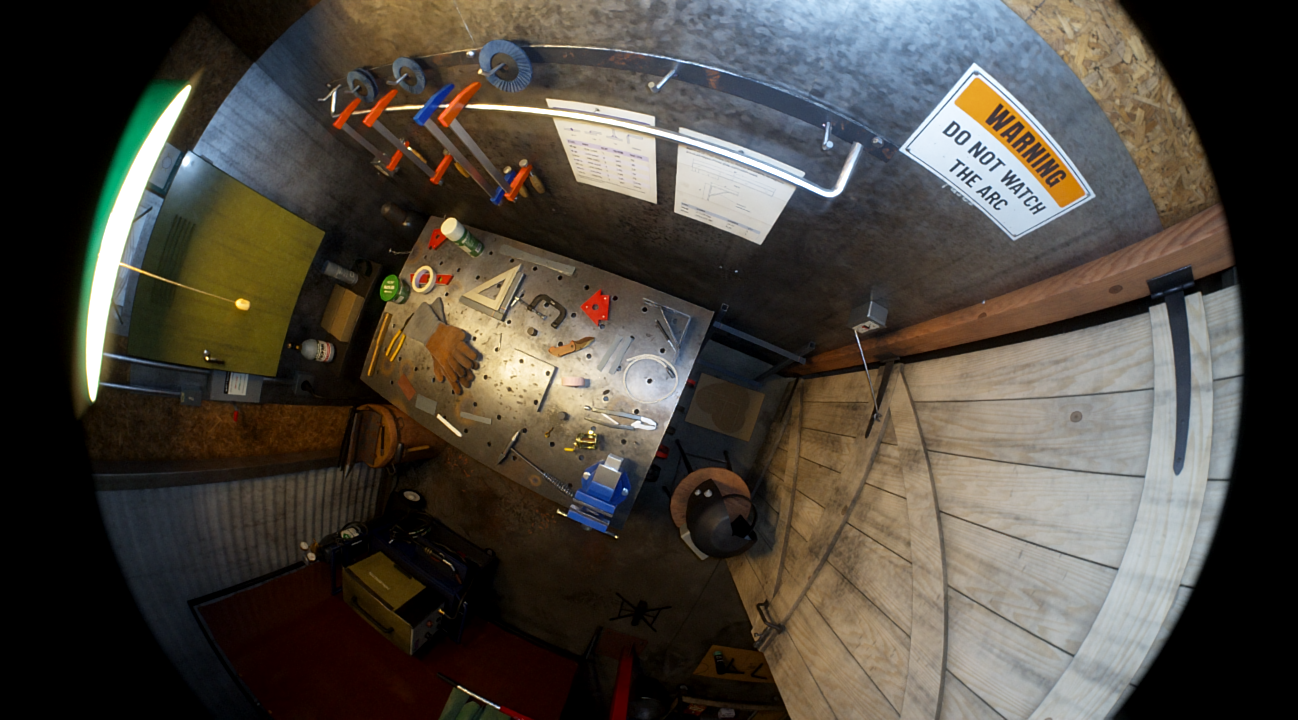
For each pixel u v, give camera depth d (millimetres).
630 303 1032
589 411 990
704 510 940
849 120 304
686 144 399
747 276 925
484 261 1058
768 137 411
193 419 344
